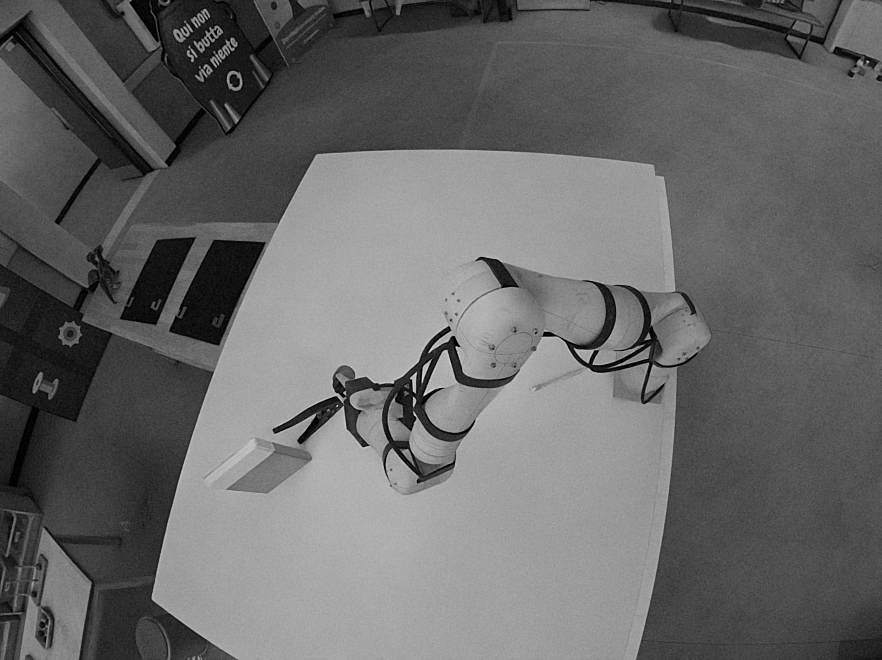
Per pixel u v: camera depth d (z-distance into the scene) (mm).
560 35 3077
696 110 2359
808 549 1146
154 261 1616
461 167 1277
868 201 1754
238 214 2760
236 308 1365
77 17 2005
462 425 470
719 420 1518
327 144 2893
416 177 1296
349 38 3844
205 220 2841
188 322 1387
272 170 2908
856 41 2220
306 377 1051
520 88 2760
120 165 3410
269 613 784
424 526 829
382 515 856
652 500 750
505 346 370
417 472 537
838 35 2291
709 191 2039
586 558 729
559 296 458
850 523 1120
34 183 3360
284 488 926
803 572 1109
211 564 861
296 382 1051
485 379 401
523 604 712
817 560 1109
